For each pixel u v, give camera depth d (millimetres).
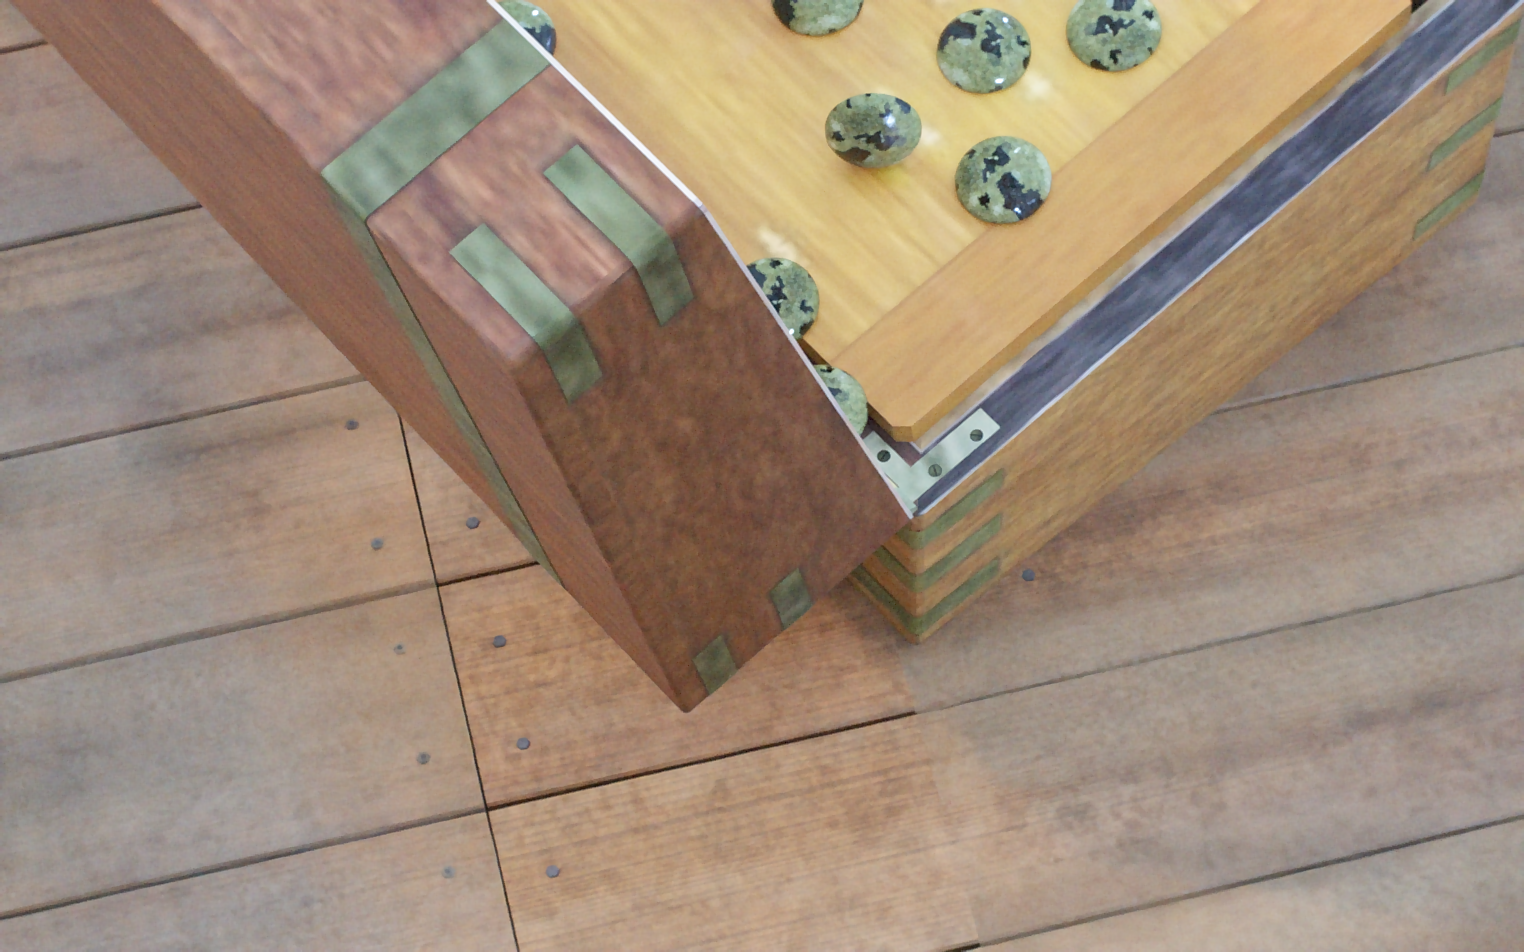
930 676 1259
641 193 942
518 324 933
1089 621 1266
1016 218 1202
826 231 1211
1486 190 1339
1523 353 1308
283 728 1256
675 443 1023
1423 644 1259
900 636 1266
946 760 1245
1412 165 1266
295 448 1304
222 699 1261
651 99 1236
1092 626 1265
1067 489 1256
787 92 1232
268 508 1294
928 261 1203
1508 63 1260
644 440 1008
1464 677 1253
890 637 1265
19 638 1274
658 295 954
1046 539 1276
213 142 1097
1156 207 1201
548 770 1247
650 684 1260
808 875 1228
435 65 963
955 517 1203
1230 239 1207
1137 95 1217
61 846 1239
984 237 1204
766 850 1232
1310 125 1220
